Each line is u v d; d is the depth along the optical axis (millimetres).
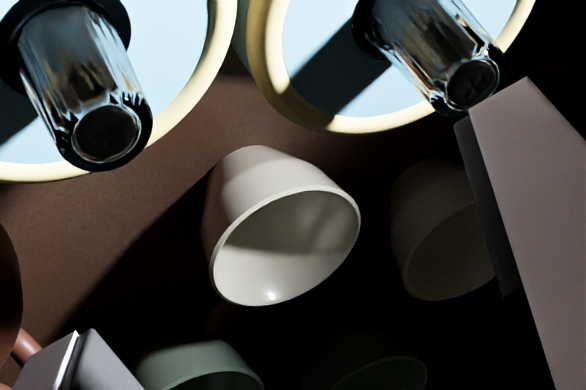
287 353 556
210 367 463
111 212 437
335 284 533
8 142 239
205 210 426
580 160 84
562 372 64
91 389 109
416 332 593
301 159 436
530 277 75
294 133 450
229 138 436
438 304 583
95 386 110
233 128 433
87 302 467
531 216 81
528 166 88
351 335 528
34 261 437
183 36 239
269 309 524
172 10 233
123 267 461
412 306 574
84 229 437
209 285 493
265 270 455
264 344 542
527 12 278
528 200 83
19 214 417
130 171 426
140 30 233
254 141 443
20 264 435
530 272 75
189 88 249
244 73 416
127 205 438
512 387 694
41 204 418
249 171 419
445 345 609
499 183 88
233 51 407
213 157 440
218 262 440
